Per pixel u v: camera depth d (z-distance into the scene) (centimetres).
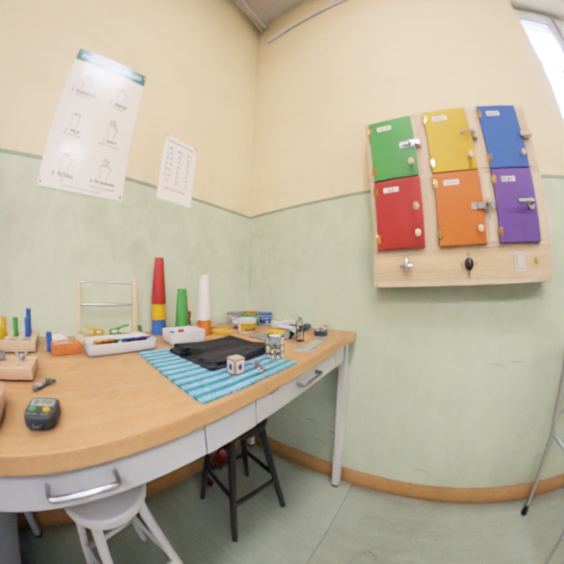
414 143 83.6
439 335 84.2
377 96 103.2
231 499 72.0
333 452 110.4
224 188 135.6
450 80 78.0
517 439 52.9
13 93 28.3
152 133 93.4
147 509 41.7
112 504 32.6
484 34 59.9
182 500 83.8
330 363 90.0
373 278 104.4
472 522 49.9
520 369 58.1
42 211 51.6
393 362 96.1
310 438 119.6
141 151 89.3
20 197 42.1
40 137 46.2
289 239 134.5
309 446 119.6
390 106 99.0
